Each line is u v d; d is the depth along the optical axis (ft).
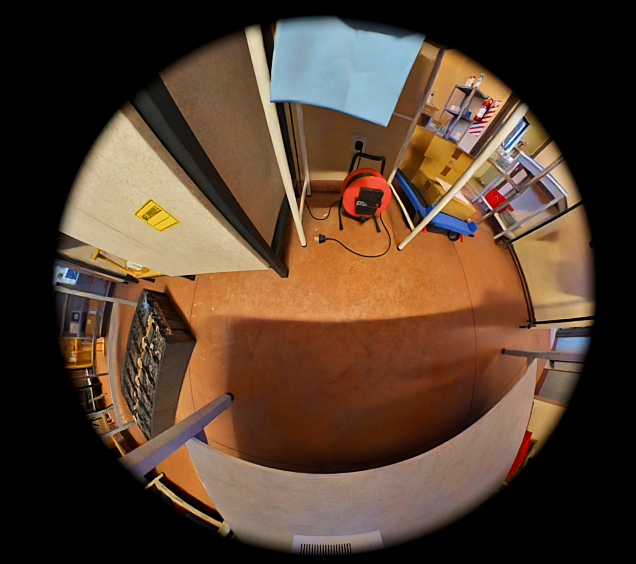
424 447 0.741
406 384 1.151
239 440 0.834
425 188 1.313
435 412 0.955
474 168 0.341
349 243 1.709
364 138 1.008
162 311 1.078
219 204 0.406
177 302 1.427
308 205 1.950
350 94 0.196
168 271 0.925
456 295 1.488
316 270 1.587
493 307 1.396
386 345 1.317
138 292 1.450
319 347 1.322
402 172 1.663
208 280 1.548
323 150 1.279
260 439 0.885
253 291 1.504
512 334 1.154
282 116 0.675
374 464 0.730
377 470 0.328
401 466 0.309
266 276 1.563
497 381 0.894
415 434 0.867
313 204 1.957
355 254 1.658
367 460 0.772
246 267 1.035
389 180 1.568
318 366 1.257
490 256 1.797
